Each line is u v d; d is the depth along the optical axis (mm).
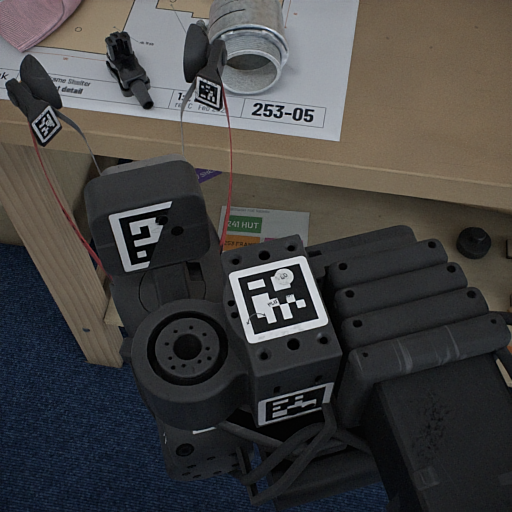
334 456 299
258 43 619
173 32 721
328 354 246
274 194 1302
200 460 326
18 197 872
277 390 282
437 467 232
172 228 328
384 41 711
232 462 344
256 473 294
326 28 722
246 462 321
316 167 640
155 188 316
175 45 711
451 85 679
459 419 240
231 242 1246
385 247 281
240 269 264
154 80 686
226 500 1212
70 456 1255
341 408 280
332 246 282
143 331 277
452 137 645
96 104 671
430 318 255
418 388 246
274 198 1297
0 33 711
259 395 259
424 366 247
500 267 1216
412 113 661
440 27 721
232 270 264
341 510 1201
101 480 1232
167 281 350
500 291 1191
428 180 628
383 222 1267
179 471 332
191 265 378
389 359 244
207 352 271
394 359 244
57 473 1240
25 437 1274
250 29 617
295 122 656
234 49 617
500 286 1196
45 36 711
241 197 1299
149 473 1237
